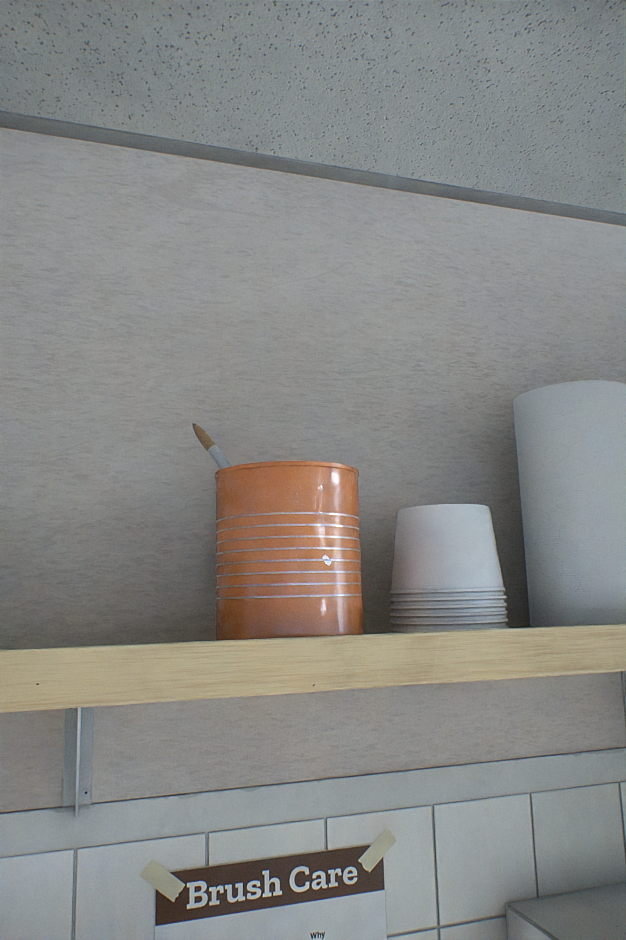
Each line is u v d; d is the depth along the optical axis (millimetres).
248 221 749
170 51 600
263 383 724
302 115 684
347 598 546
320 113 682
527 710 752
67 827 601
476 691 738
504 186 813
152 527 668
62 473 652
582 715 771
